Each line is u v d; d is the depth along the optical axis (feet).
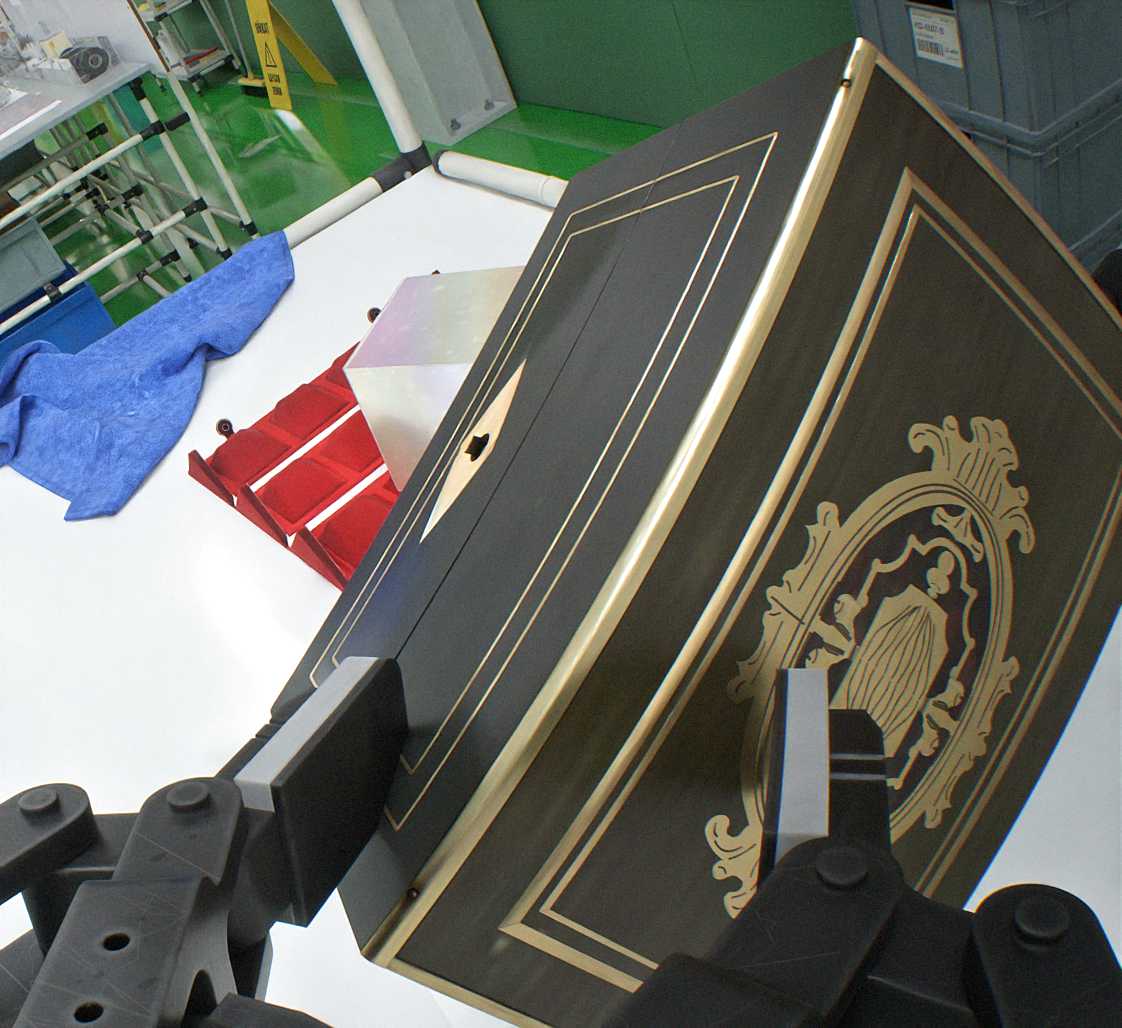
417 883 0.370
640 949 0.367
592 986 0.371
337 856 0.401
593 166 0.608
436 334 1.837
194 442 2.830
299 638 2.017
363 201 3.498
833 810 0.260
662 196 0.469
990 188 0.316
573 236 0.585
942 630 0.342
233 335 3.075
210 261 12.399
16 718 2.299
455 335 1.800
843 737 0.292
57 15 11.199
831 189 0.323
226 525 2.449
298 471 2.355
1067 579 0.334
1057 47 2.825
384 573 0.626
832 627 0.345
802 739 0.282
